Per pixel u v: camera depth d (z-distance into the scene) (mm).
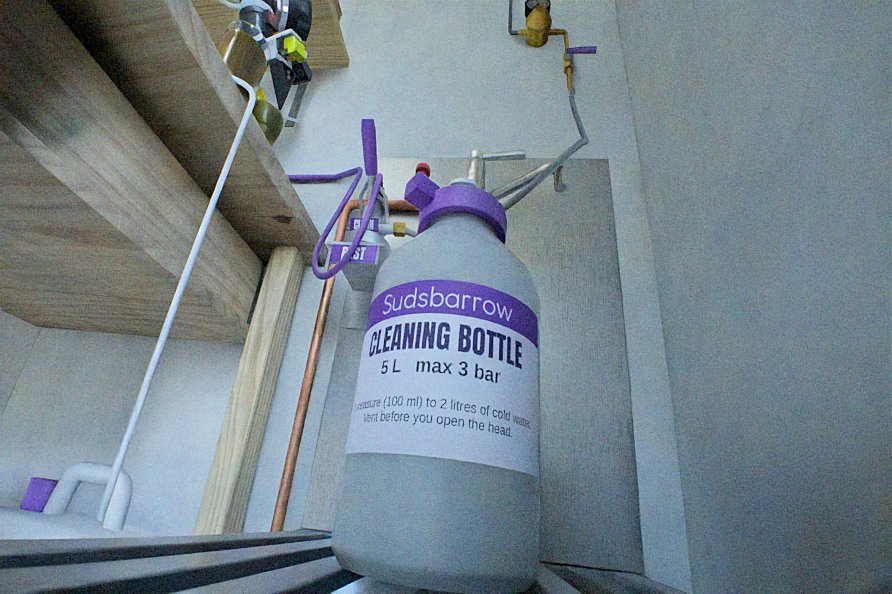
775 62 365
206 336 633
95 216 364
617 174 723
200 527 498
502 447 268
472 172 632
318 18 800
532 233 681
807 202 323
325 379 629
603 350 589
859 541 258
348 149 819
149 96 423
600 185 705
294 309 684
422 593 252
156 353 321
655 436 544
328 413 596
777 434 347
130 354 685
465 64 884
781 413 344
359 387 317
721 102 460
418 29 953
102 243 407
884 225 252
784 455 337
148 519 572
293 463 557
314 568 251
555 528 506
